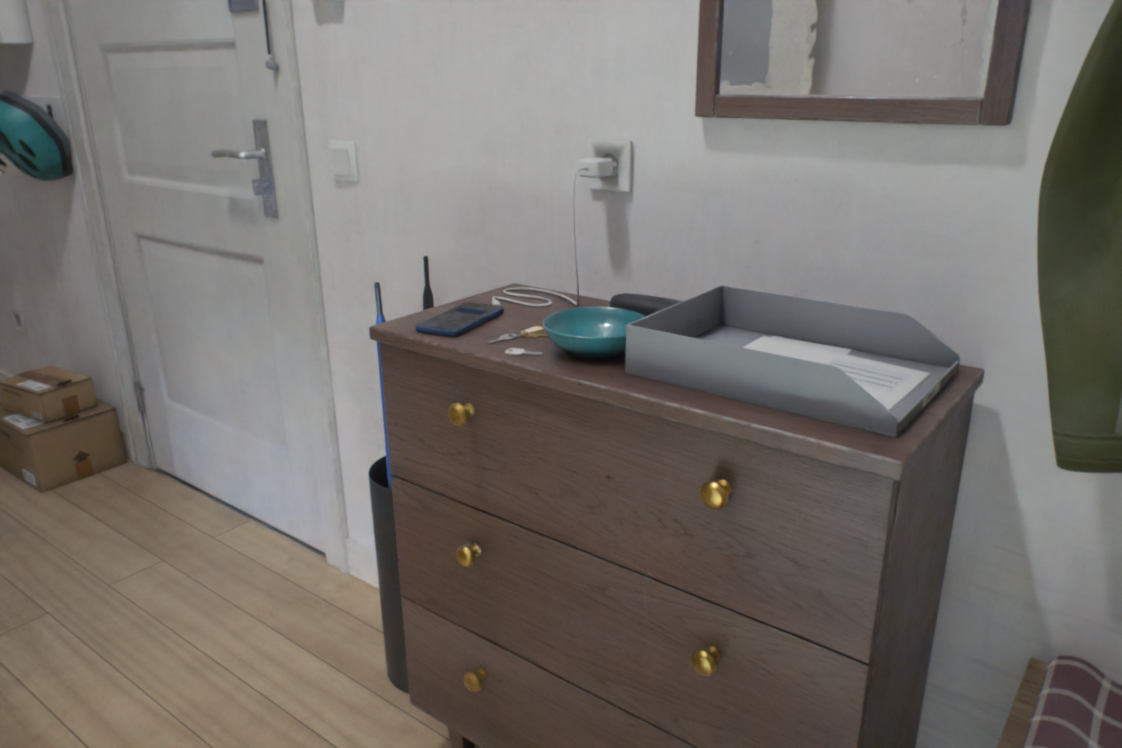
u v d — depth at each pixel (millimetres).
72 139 2450
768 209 1232
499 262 1586
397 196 1707
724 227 1283
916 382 1029
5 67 2637
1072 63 962
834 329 1160
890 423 887
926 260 1117
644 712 1171
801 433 902
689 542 1040
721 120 1239
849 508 895
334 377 2013
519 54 1427
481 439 1222
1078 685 1033
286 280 2032
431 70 1558
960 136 1052
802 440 894
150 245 2410
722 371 994
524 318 1326
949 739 1288
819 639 963
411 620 1462
